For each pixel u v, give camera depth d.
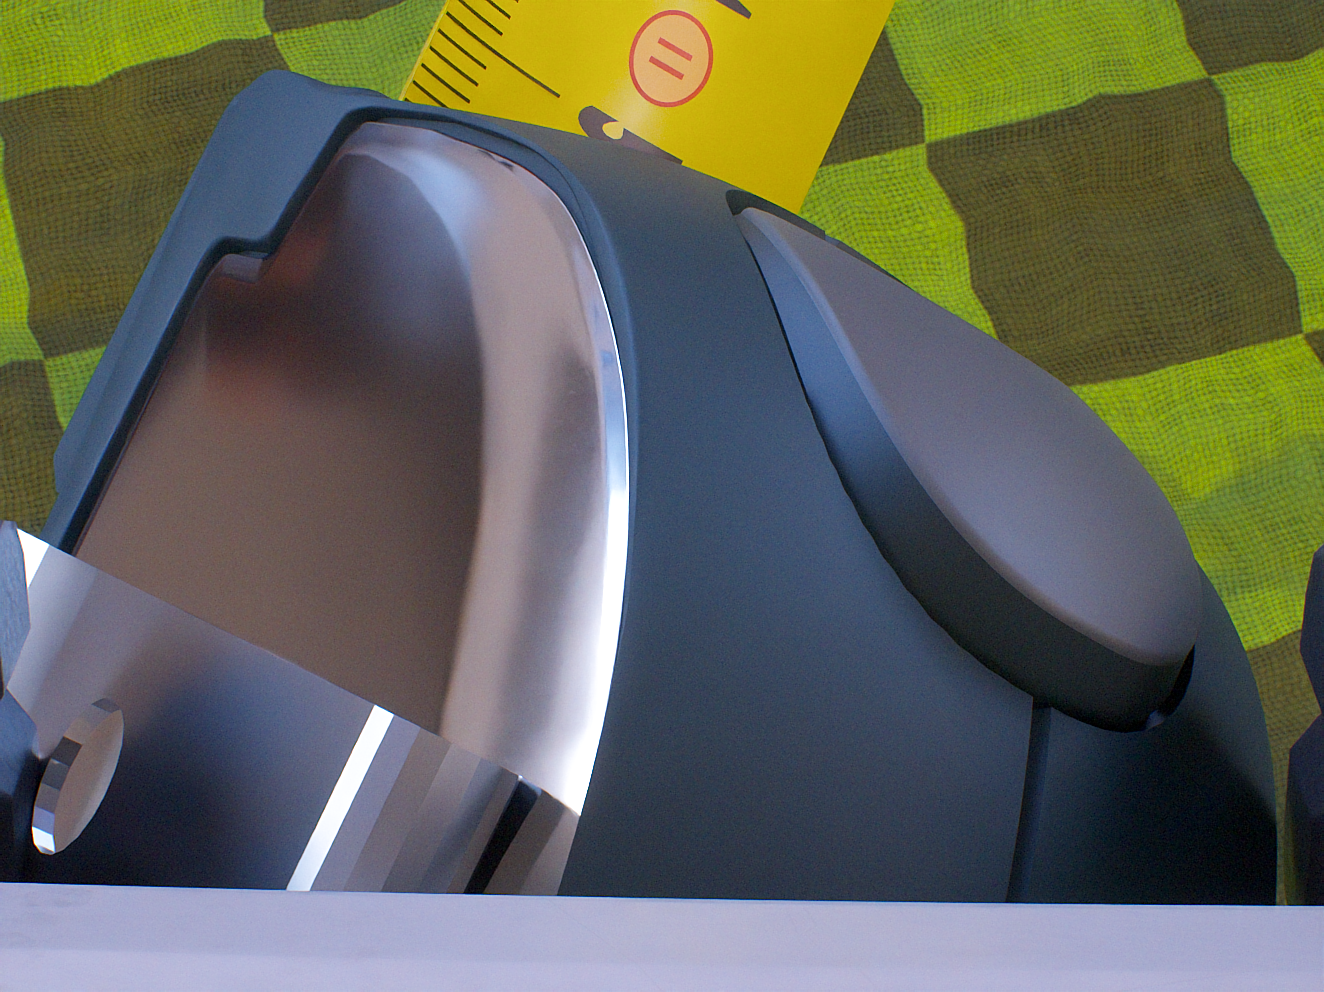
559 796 0.123
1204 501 0.377
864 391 0.133
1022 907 0.091
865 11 0.189
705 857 0.122
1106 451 0.142
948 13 0.402
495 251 0.145
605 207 0.140
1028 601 0.130
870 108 0.397
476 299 0.144
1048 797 0.130
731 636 0.126
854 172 0.393
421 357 0.146
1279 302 0.387
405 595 0.137
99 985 0.085
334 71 0.398
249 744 0.129
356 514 0.144
